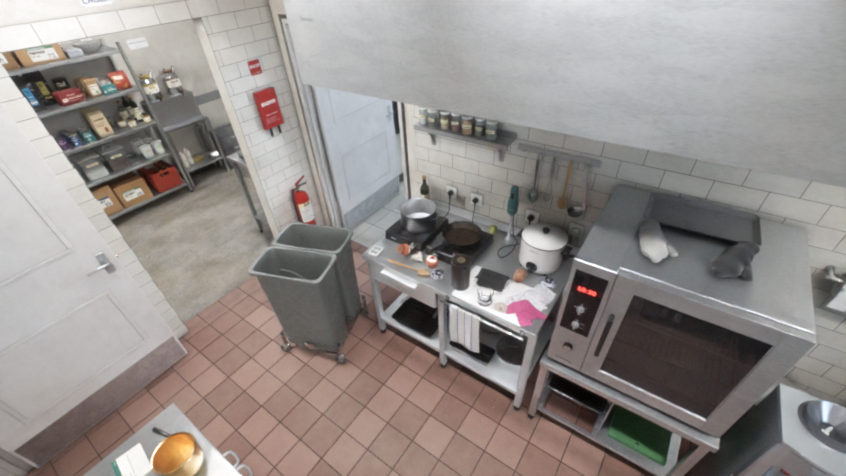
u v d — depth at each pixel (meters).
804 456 1.341
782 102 0.808
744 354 1.554
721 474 1.742
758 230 1.584
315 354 2.893
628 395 1.826
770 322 1.251
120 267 2.355
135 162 4.440
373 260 2.430
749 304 1.309
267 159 3.180
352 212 4.037
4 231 1.866
